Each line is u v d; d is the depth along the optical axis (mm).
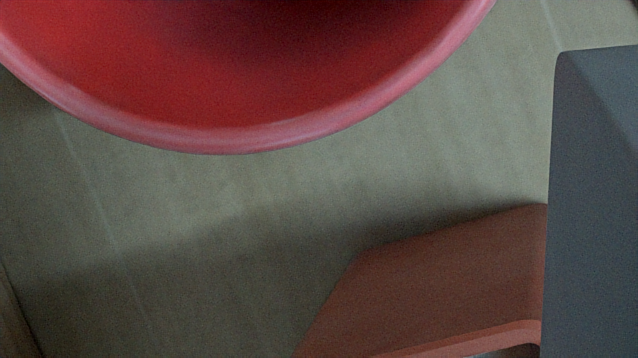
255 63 206
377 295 225
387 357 187
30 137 287
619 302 77
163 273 286
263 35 226
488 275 212
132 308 290
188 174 279
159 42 205
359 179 269
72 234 290
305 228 275
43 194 289
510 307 189
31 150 287
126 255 288
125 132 177
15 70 178
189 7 227
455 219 266
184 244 283
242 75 199
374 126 266
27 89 284
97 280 291
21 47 178
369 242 272
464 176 263
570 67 86
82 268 291
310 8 248
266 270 280
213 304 285
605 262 80
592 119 80
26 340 293
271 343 284
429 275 227
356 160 269
